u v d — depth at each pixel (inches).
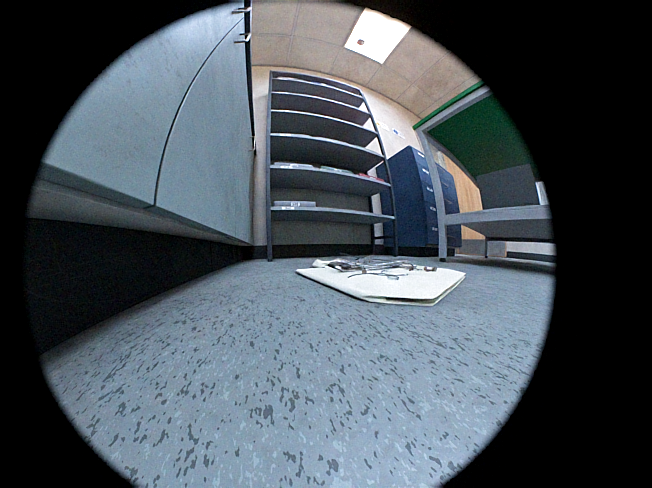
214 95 5.20
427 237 28.59
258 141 37.42
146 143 2.24
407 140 45.36
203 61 2.25
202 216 7.50
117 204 2.30
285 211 31.12
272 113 27.05
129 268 4.67
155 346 2.54
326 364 2.49
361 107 40.23
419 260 22.86
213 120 6.43
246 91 13.76
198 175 6.34
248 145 24.31
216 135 7.63
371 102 40.44
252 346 3.19
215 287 9.13
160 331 3.27
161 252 7.42
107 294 3.19
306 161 39.83
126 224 3.88
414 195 30.34
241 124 15.18
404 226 36.47
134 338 2.55
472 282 5.42
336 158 37.00
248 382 2.06
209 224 8.67
